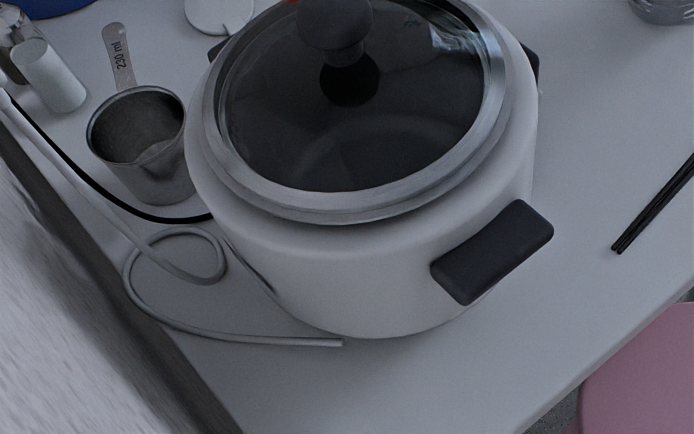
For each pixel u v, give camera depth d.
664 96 0.485
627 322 0.419
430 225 0.307
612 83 0.495
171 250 0.475
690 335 0.717
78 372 0.256
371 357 0.427
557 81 0.500
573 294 0.431
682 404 0.690
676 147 0.467
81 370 0.262
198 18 0.557
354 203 0.297
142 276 0.468
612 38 0.512
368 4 0.286
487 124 0.308
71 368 0.251
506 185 0.315
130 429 0.261
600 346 0.415
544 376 0.411
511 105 0.316
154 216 0.465
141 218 0.488
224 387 0.429
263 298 0.452
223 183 0.317
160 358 0.486
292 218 0.303
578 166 0.469
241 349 0.438
